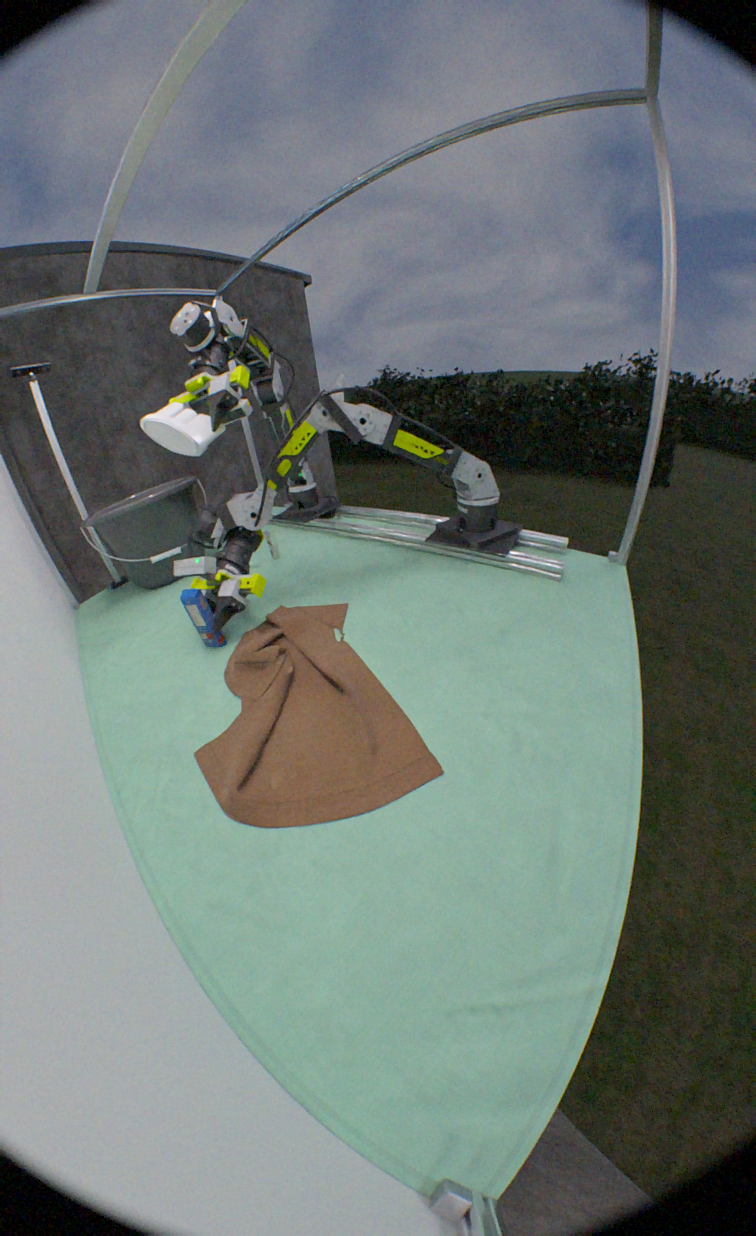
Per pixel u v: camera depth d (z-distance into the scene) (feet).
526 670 1.153
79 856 0.449
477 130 0.674
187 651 1.552
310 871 0.668
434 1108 0.190
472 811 0.754
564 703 0.988
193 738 1.068
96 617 2.094
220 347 1.317
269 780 0.903
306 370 9.394
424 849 0.690
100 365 4.520
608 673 1.049
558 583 1.630
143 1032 0.190
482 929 0.501
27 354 3.158
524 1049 0.260
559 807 0.703
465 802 0.780
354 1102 0.213
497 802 0.761
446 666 1.245
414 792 0.832
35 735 0.611
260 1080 0.227
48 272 2.663
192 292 2.231
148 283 4.474
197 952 0.474
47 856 0.352
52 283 2.856
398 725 1.034
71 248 2.739
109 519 1.747
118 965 0.285
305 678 1.283
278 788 0.877
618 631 1.228
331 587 1.923
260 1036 0.326
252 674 1.293
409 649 1.363
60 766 0.647
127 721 1.152
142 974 0.311
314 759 0.958
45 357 3.489
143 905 0.516
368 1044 0.320
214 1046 0.255
